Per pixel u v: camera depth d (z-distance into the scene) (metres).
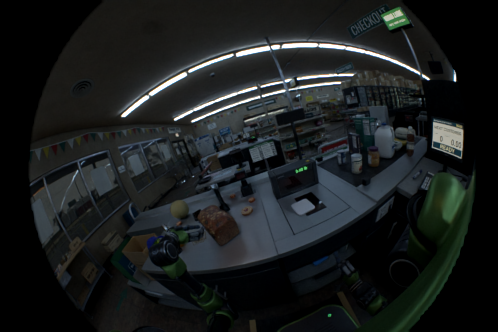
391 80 4.119
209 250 0.527
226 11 0.996
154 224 0.895
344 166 0.811
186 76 2.635
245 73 3.866
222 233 0.525
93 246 1.061
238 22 1.329
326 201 0.582
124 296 0.661
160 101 3.254
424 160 0.372
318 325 0.331
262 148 1.019
